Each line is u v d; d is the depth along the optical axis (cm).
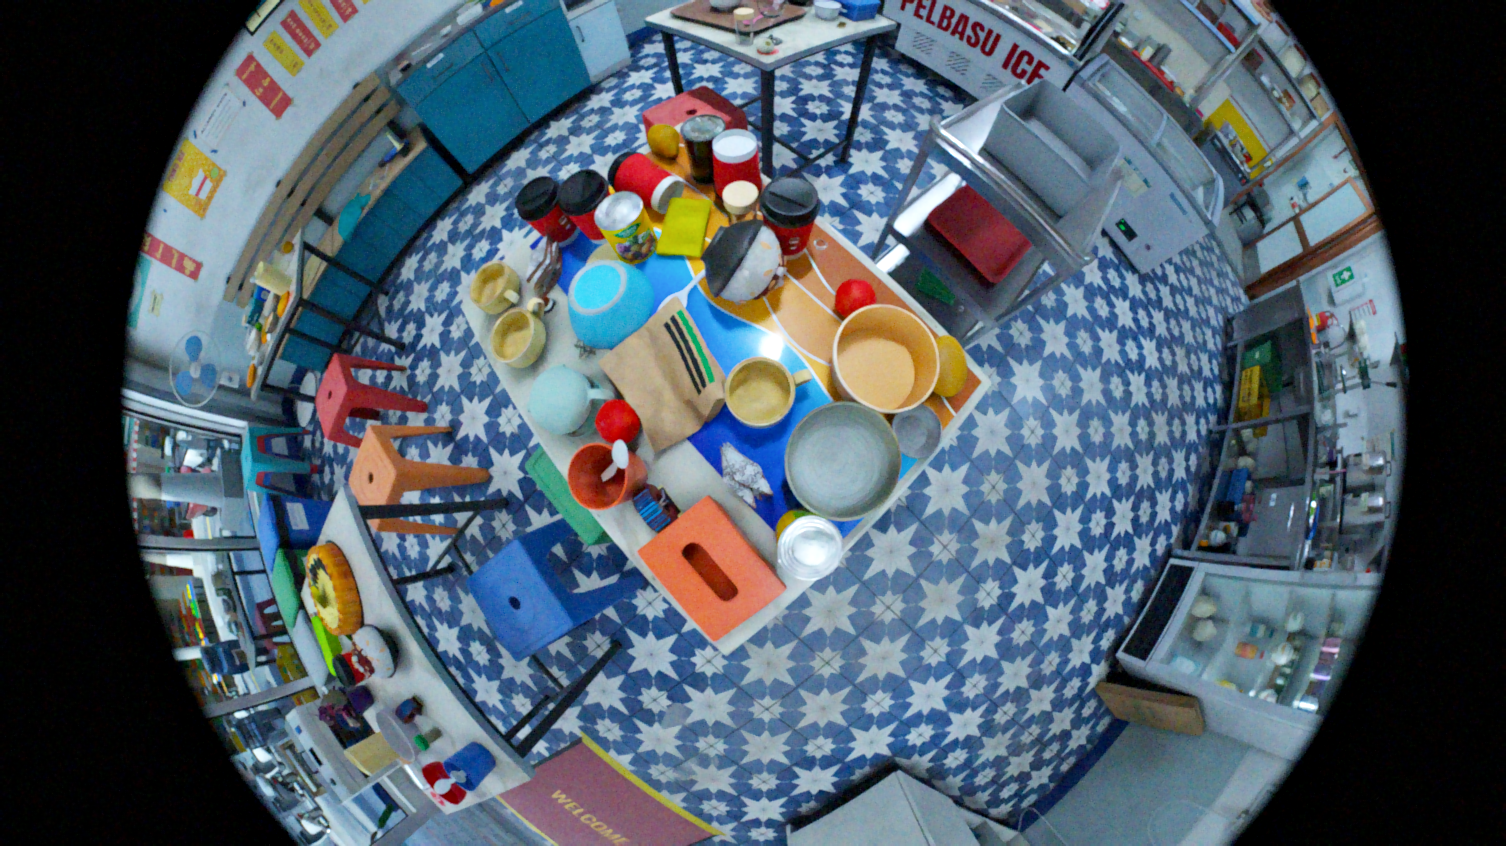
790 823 94.5
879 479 48.1
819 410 46.5
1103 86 108.4
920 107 159.4
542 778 95.2
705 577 48.4
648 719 106.1
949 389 48.7
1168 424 126.4
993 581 116.0
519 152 154.8
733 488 48.3
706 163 54.7
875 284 56.7
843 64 166.6
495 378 130.2
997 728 102.2
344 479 120.2
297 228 78.8
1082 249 56.2
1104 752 83.5
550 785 94.6
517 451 124.9
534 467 80.1
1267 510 58.3
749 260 45.4
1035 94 57.1
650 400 51.2
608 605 90.5
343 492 49.3
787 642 113.2
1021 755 97.3
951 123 61.2
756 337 54.9
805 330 55.2
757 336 55.0
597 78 162.1
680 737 104.7
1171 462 122.6
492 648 109.2
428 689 42.0
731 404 47.2
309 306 71.2
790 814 95.8
